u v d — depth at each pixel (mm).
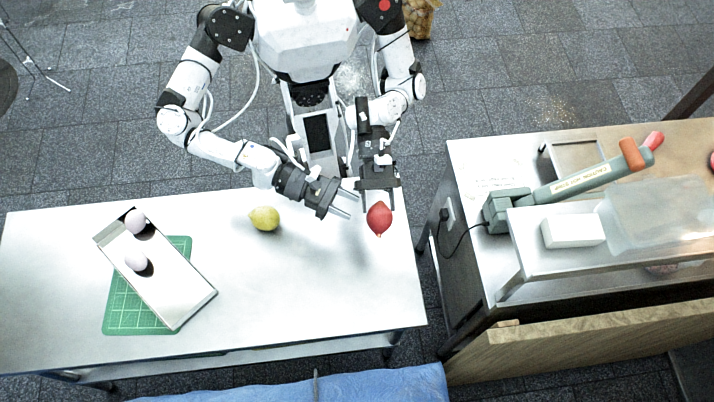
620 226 1048
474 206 1377
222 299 1346
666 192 1091
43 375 1461
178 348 1281
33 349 1268
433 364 1183
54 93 2598
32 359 1256
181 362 1683
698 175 1446
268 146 1263
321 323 1323
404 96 1375
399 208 1492
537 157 1461
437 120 2570
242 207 1481
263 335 1304
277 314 1331
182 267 1377
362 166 1210
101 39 2790
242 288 1363
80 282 1358
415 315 1339
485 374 1680
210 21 1156
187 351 1279
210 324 1313
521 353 1270
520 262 1013
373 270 1397
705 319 1192
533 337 1060
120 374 1658
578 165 1381
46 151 2424
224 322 1317
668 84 2736
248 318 1324
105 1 2940
